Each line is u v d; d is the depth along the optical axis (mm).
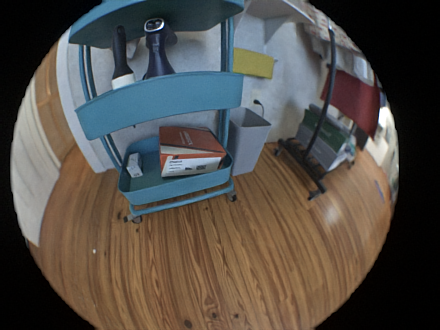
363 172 593
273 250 364
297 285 216
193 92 205
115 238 389
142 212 404
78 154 881
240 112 640
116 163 370
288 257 326
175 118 617
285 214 472
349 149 386
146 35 145
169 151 370
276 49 388
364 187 448
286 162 728
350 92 252
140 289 247
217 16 138
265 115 720
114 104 164
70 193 520
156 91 181
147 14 83
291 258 319
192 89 201
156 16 105
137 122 207
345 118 1493
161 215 495
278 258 334
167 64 226
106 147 314
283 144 683
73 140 1035
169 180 460
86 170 696
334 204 448
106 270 265
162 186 353
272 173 661
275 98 636
